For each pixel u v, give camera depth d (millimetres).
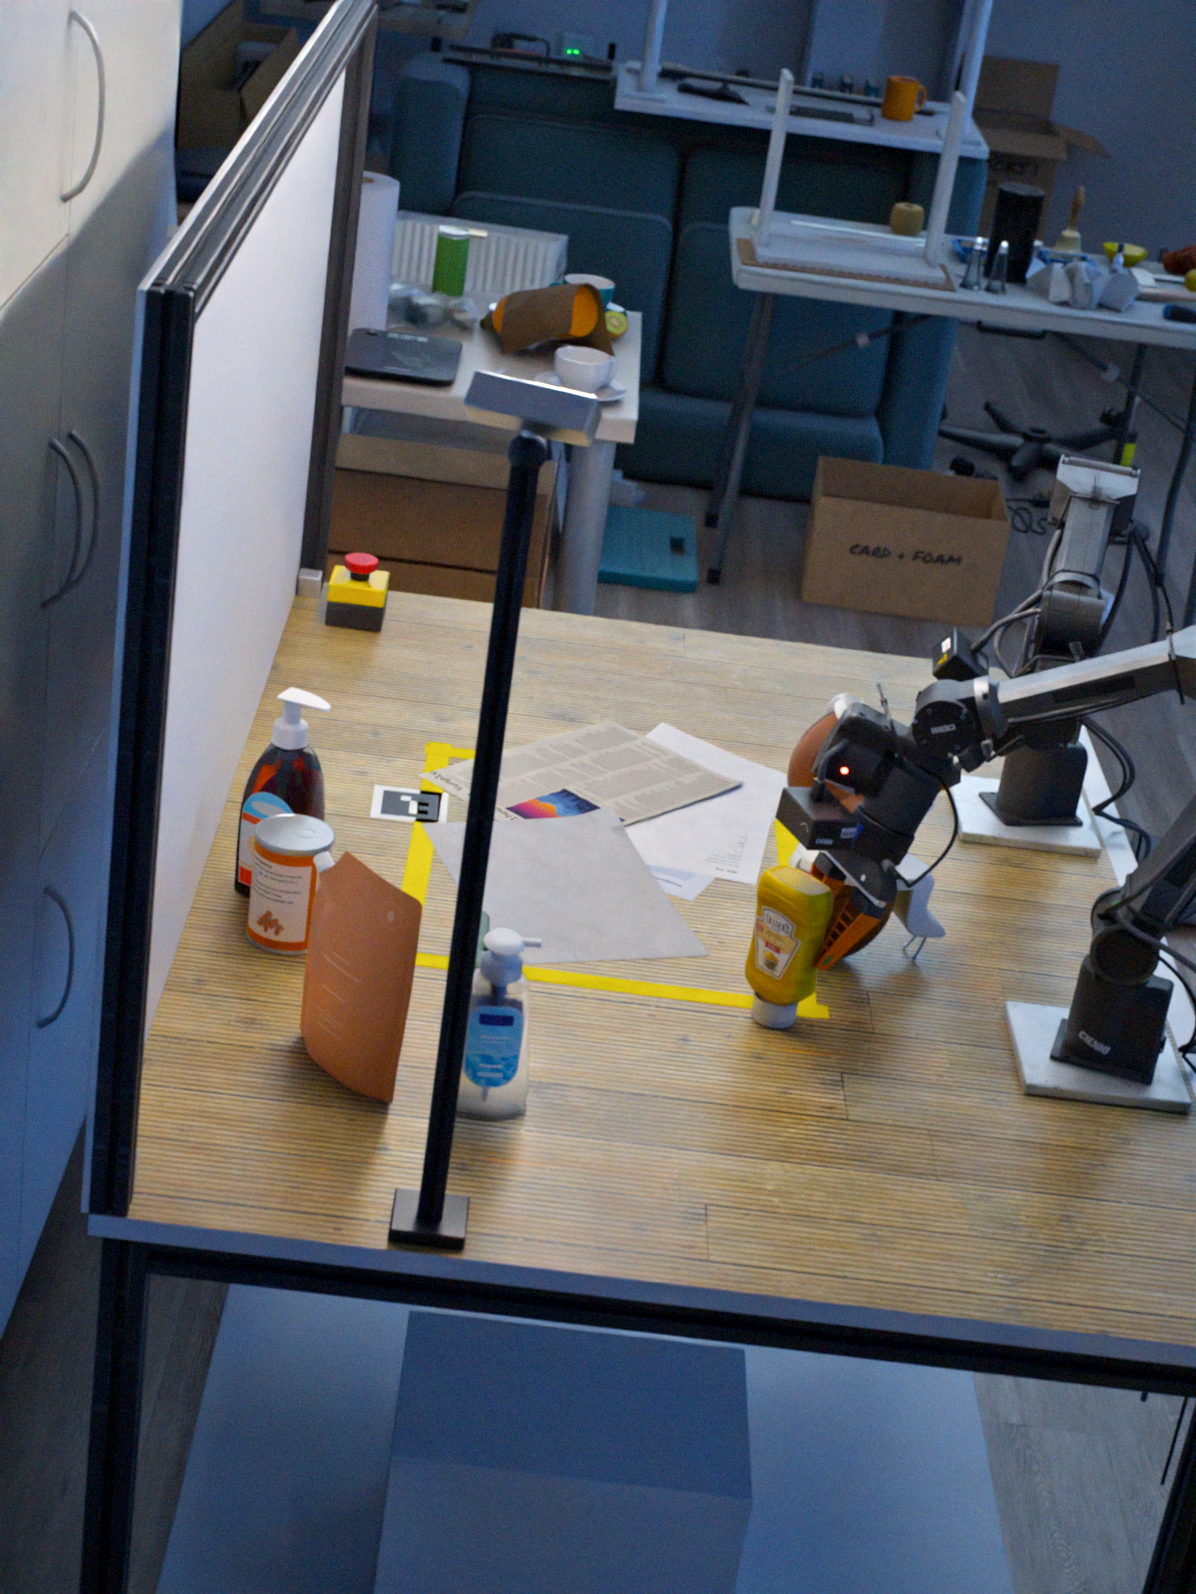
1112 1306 2123
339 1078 2275
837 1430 2910
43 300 2457
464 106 6566
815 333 6505
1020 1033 2487
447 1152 2064
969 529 5830
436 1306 2101
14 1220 2974
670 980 2518
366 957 2221
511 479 1832
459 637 3232
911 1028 2493
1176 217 8710
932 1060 2444
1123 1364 2109
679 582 5862
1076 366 8100
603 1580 2506
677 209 6720
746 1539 2729
